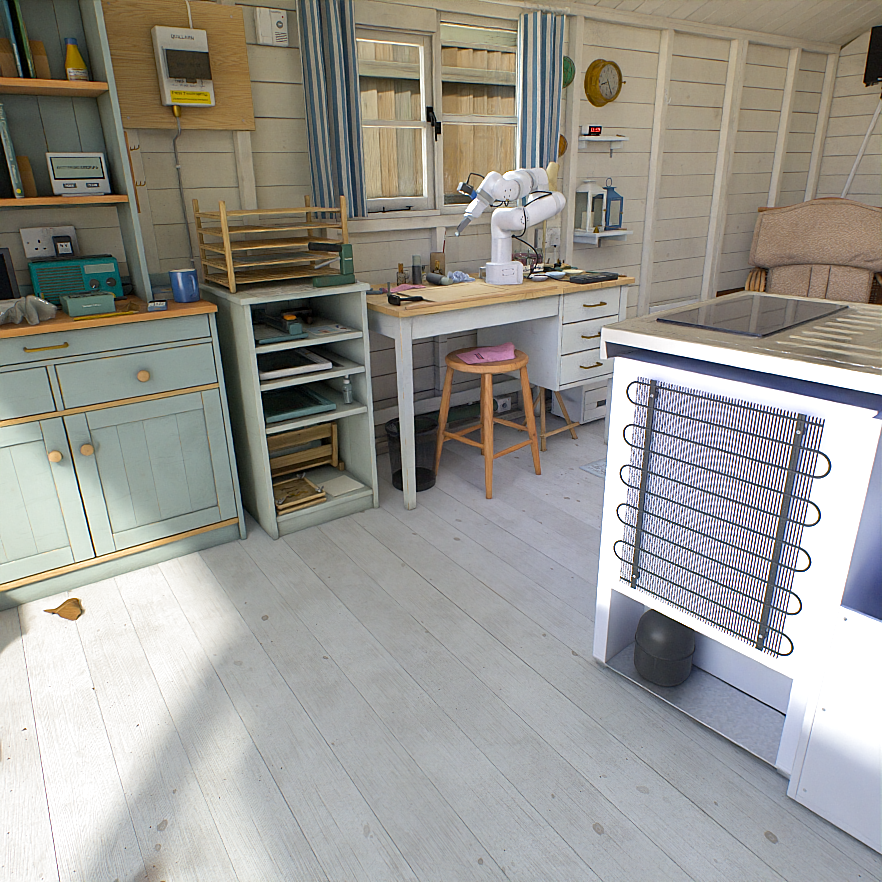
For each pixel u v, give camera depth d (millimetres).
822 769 1239
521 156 2908
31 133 1945
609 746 1443
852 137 4064
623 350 1423
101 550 2039
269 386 2124
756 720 1474
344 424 2550
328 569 2115
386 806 1316
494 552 2192
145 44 2034
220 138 2282
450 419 3068
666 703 1556
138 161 2126
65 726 1525
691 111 3520
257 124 2336
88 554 2020
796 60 3813
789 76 3858
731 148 3717
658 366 1330
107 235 2177
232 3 2146
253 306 2455
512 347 2594
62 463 1906
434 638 1790
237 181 2353
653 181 3464
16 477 1856
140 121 2085
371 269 2744
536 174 2613
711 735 1465
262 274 2245
